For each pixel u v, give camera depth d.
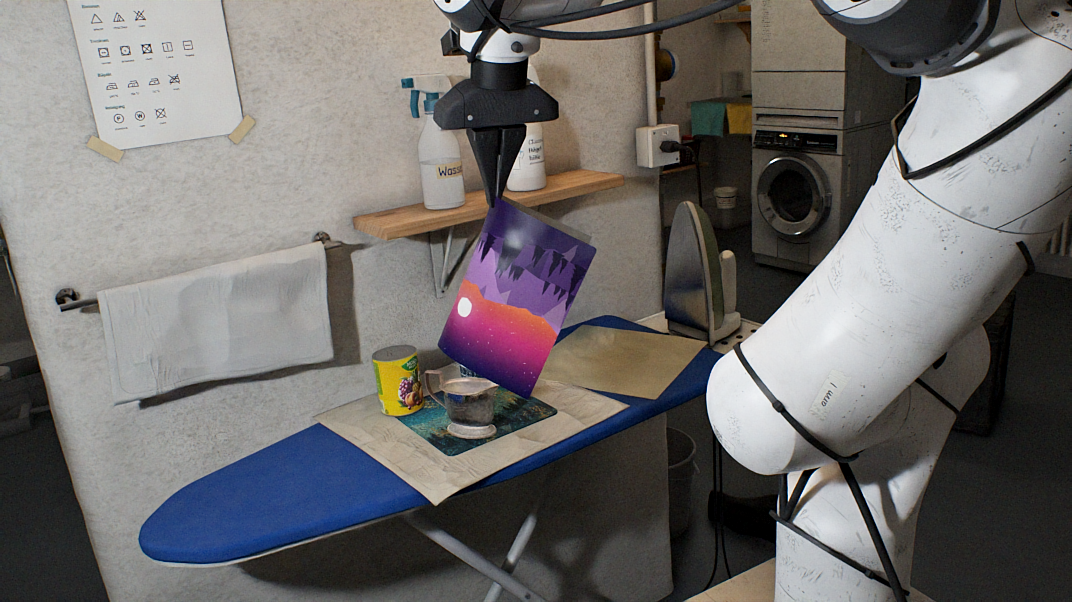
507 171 0.953
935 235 0.488
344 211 1.412
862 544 0.627
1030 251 0.485
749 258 5.049
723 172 6.053
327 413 1.400
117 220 1.203
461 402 1.249
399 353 1.362
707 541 2.385
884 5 0.417
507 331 0.991
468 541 1.740
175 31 1.192
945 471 2.623
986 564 2.179
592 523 1.956
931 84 0.470
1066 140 0.431
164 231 1.244
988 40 0.430
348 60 1.363
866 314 0.536
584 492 1.914
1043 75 0.422
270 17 1.273
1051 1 0.440
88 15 1.123
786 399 0.555
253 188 1.311
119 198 1.198
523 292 0.977
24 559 2.576
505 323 0.989
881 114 4.312
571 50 1.621
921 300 0.513
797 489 0.649
